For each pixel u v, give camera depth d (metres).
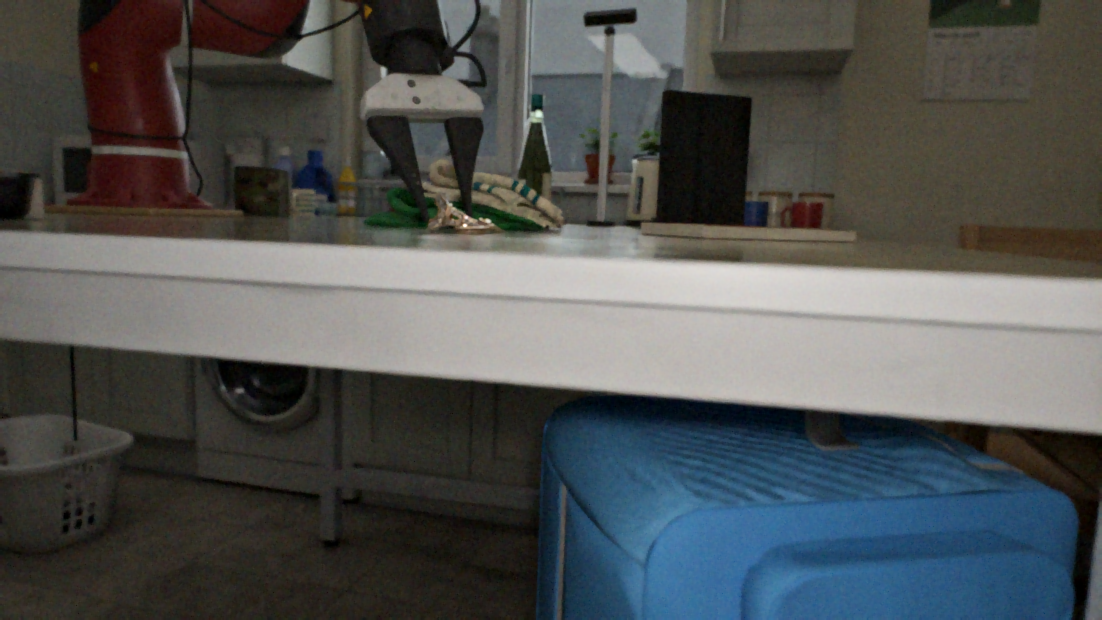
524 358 0.371
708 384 0.352
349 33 2.779
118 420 2.530
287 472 2.404
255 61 2.531
